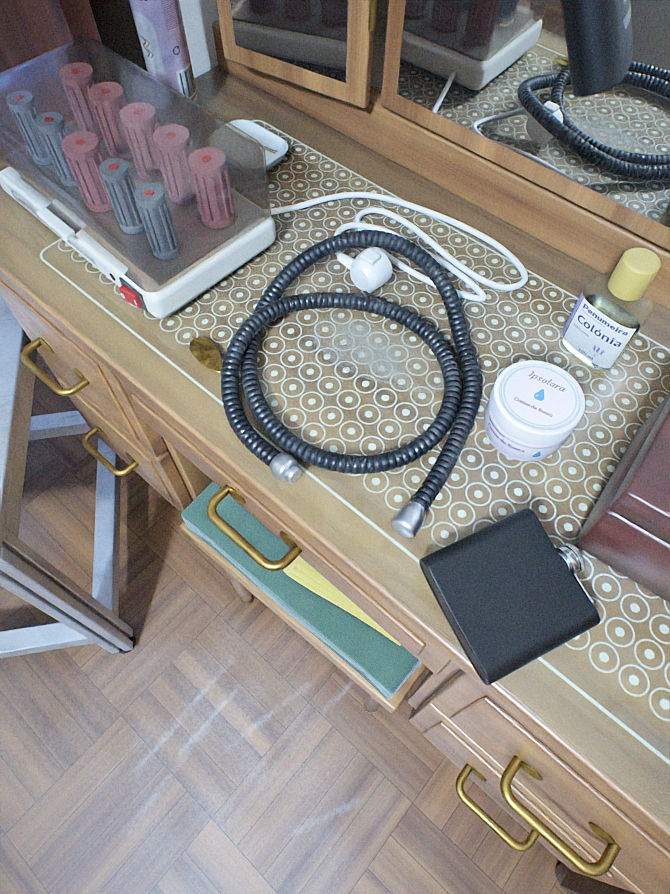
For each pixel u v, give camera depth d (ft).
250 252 1.930
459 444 1.593
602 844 1.637
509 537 1.419
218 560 2.679
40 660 3.669
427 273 1.824
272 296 1.832
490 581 1.380
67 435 4.469
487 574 1.385
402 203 2.122
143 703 3.552
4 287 2.149
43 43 2.611
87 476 4.300
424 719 2.278
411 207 2.117
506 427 1.523
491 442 1.637
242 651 3.704
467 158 2.046
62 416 4.016
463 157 2.054
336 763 3.403
